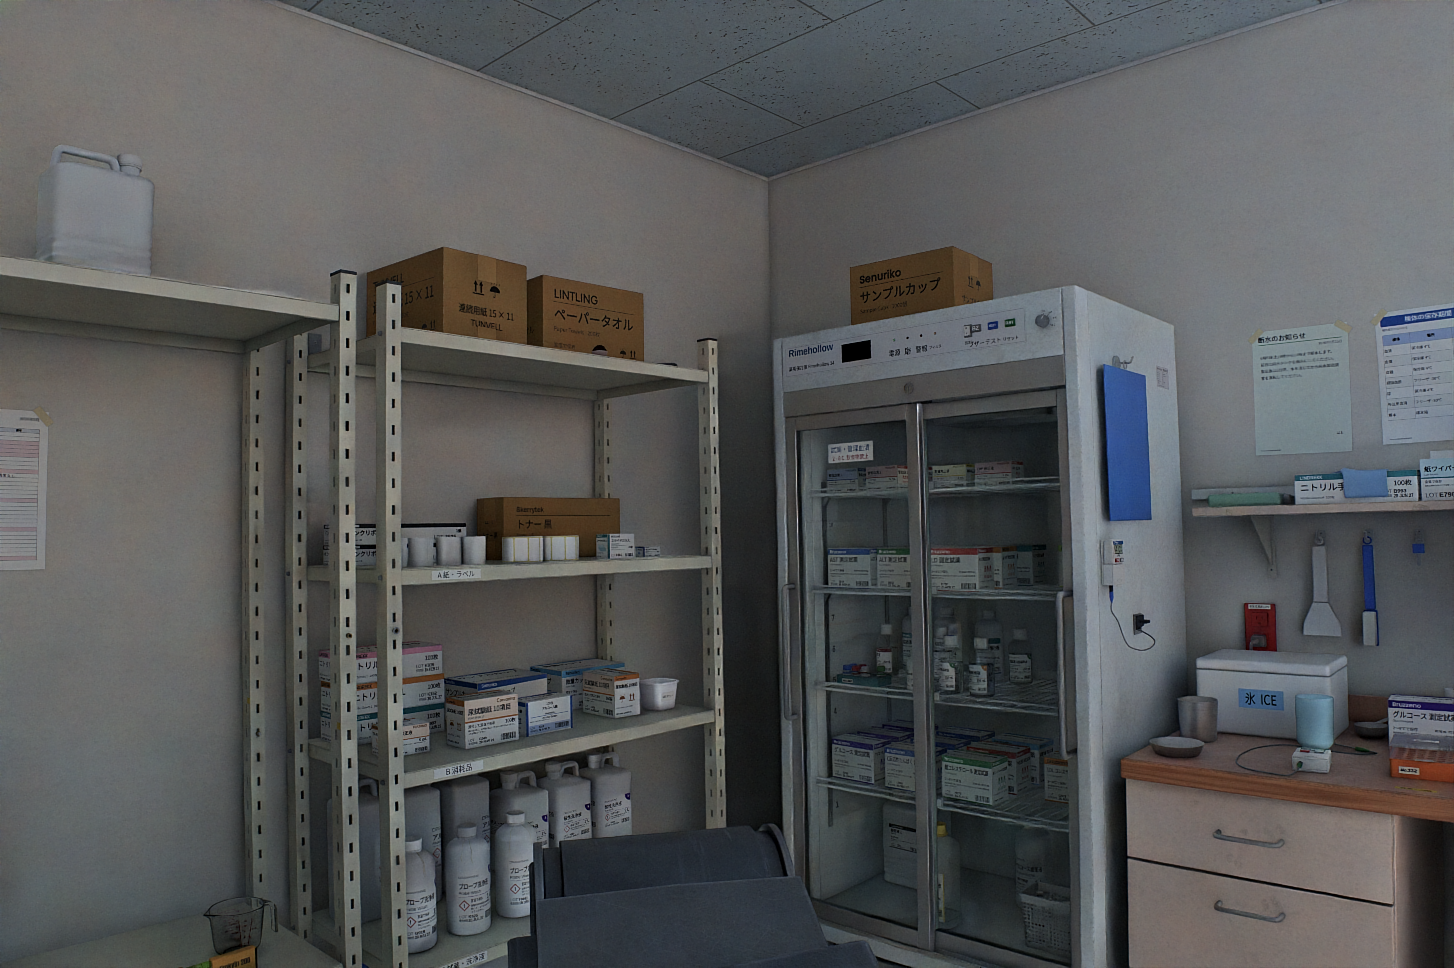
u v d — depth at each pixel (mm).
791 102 2818
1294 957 1716
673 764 2983
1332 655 2130
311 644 2192
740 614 3232
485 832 2296
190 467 2021
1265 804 1760
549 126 2750
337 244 2280
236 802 2053
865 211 3156
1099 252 2635
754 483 3312
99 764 1867
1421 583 2119
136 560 1937
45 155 1843
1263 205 2357
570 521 2522
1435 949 1960
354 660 1764
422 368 2353
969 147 2907
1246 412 2377
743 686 3226
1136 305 2565
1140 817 1912
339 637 1748
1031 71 2635
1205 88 2452
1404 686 2135
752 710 3252
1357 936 1649
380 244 2360
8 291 1591
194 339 1991
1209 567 2428
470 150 2557
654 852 313
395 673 1868
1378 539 2179
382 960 1891
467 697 2088
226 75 2104
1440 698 1890
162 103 2005
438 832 2212
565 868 303
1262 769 1798
